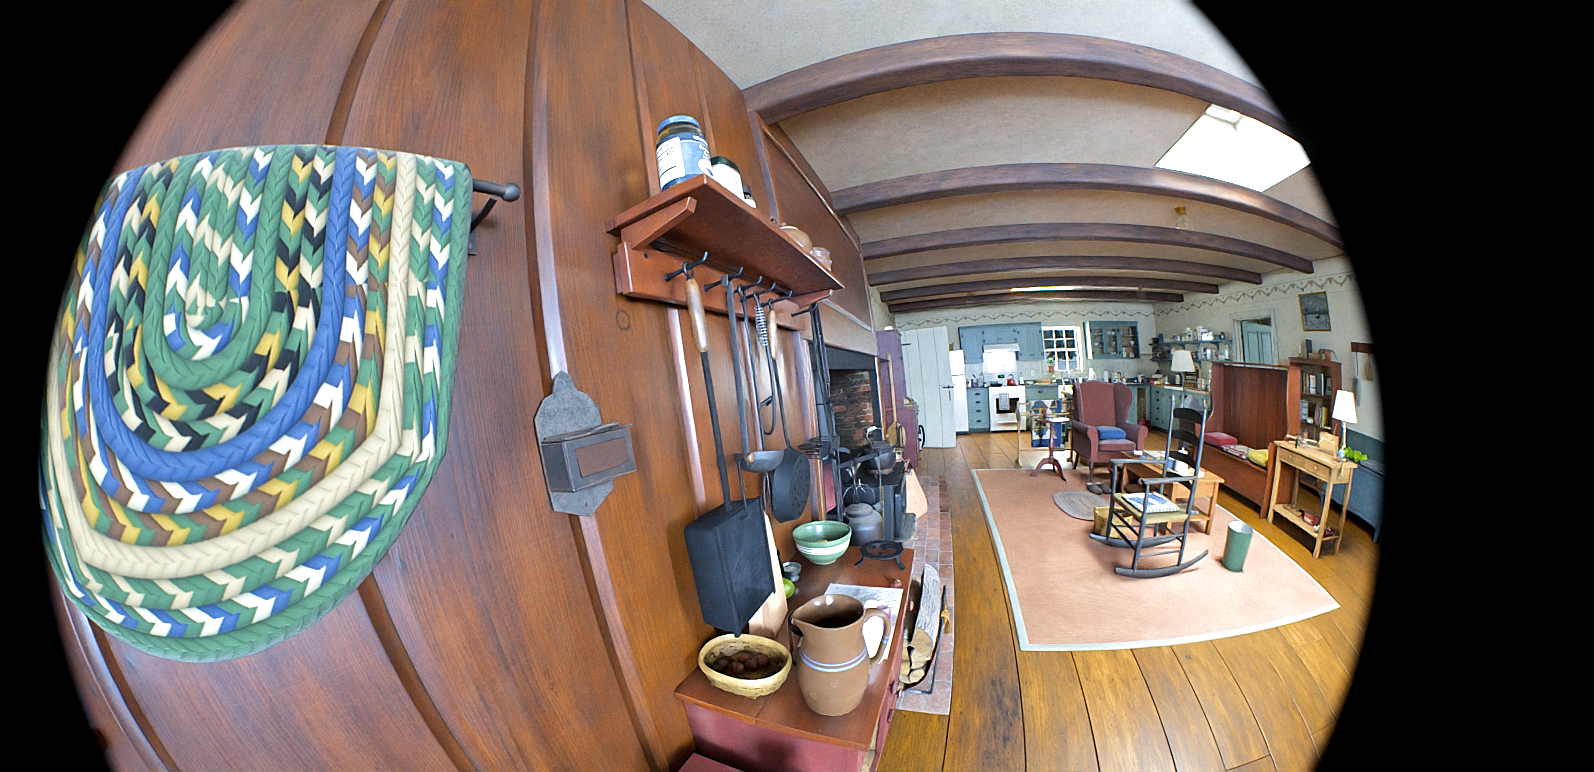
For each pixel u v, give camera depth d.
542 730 0.459
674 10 0.648
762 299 1.017
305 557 0.176
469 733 0.367
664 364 0.724
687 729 0.757
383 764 0.259
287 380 0.164
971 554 2.370
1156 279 2.771
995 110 1.012
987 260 3.452
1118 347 4.738
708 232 0.656
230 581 0.121
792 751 0.620
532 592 0.475
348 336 0.202
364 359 0.216
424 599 0.348
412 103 0.255
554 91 0.440
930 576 1.487
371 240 0.203
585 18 0.444
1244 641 0.527
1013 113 0.987
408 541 0.339
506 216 0.421
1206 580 1.030
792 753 0.622
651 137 0.669
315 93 0.138
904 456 4.596
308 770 0.179
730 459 0.931
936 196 1.862
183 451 0.092
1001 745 0.942
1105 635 1.180
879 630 0.705
